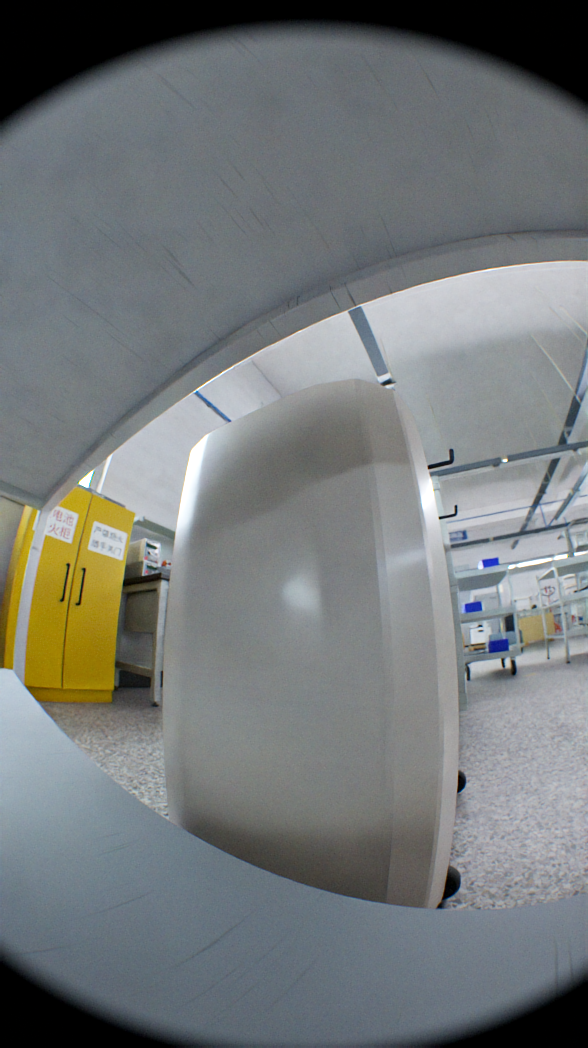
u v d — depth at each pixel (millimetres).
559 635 1944
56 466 526
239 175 130
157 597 1529
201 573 322
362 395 311
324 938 52
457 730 235
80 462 502
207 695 268
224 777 229
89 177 84
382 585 236
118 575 1425
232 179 133
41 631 976
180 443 2614
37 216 94
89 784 160
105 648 1261
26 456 471
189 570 335
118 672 1600
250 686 249
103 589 1326
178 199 142
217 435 395
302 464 298
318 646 231
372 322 3429
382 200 155
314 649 232
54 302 205
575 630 1743
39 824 82
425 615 238
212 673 273
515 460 3572
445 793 192
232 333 309
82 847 82
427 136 79
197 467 399
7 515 1181
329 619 236
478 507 8884
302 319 272
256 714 237
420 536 264
